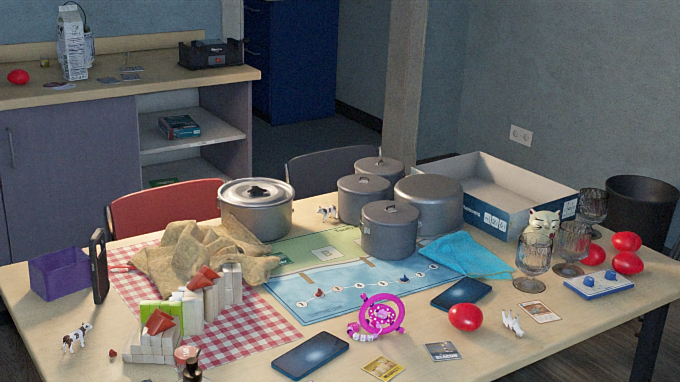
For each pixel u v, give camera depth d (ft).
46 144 8.679
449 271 5.999
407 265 6.064
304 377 4.660
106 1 10.201
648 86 11.220
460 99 14.636
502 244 6.504
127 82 9.042
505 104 13.700
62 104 8.624
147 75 9.385
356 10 16.971
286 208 6.324
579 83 12.251
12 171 8.567
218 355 4.843
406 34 13.371
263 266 5.704
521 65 13.211
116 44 10.400
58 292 5.386
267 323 5.210
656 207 10.458
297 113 17.439
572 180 12.739
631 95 11.489
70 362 4.716
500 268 6.042
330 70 17.545
